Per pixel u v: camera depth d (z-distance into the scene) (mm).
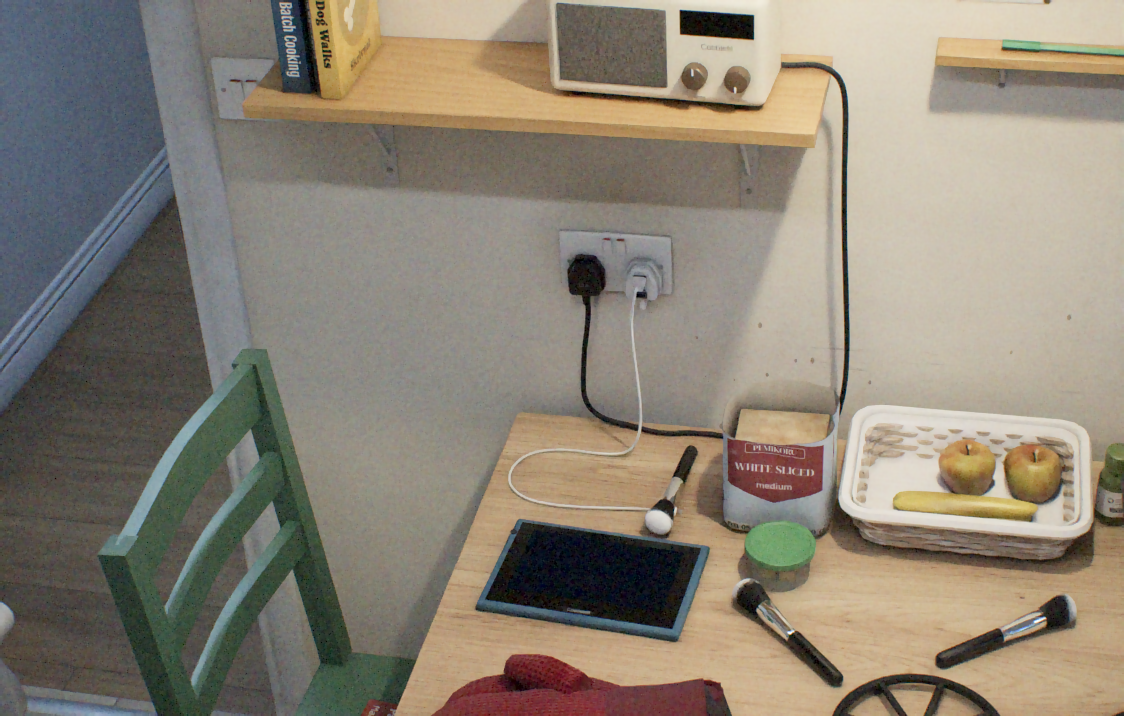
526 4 2208
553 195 2348
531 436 2464
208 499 3613
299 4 2085
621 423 2467
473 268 2437
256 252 2498
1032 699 2016
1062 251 2238
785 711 2021
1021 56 2065
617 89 2075
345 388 2597
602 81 2072
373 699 2481
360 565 2781
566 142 2302
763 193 2282
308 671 2919
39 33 3957
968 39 2108
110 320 4177
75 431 3825
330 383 2597
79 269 4192
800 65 2122
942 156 2202
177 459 2133
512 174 2344
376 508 2710
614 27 2031
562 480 2382
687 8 1996
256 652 3243
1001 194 2213
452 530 2702
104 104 4282
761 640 2116
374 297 2498
